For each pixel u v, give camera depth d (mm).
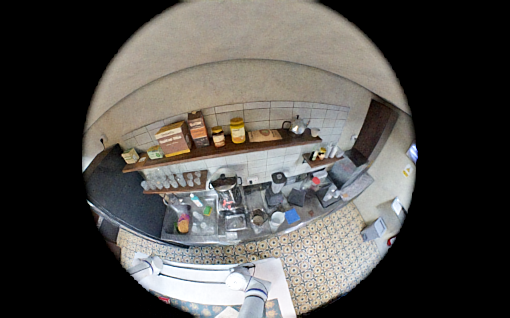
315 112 818
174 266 607
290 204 1166
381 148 994
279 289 499
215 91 613
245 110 729
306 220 986
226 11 71
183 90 554
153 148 619
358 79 427
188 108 641
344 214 1603
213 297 429
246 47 283
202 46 208
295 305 534
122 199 513
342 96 736
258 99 700
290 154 1097
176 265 631
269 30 144
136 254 546
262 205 1190
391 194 784
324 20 61
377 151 997
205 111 677
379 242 726
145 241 1216
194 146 728
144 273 271
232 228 988
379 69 116
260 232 949
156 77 394
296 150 1076
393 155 792
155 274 438
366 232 1009
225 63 508
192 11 52
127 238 1080
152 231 755
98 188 281
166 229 920
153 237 729
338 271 788
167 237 825
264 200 1239
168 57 201
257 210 1017
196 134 642
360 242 1019
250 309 205
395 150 745
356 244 1030
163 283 409
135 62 116
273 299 419
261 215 1069
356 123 991
